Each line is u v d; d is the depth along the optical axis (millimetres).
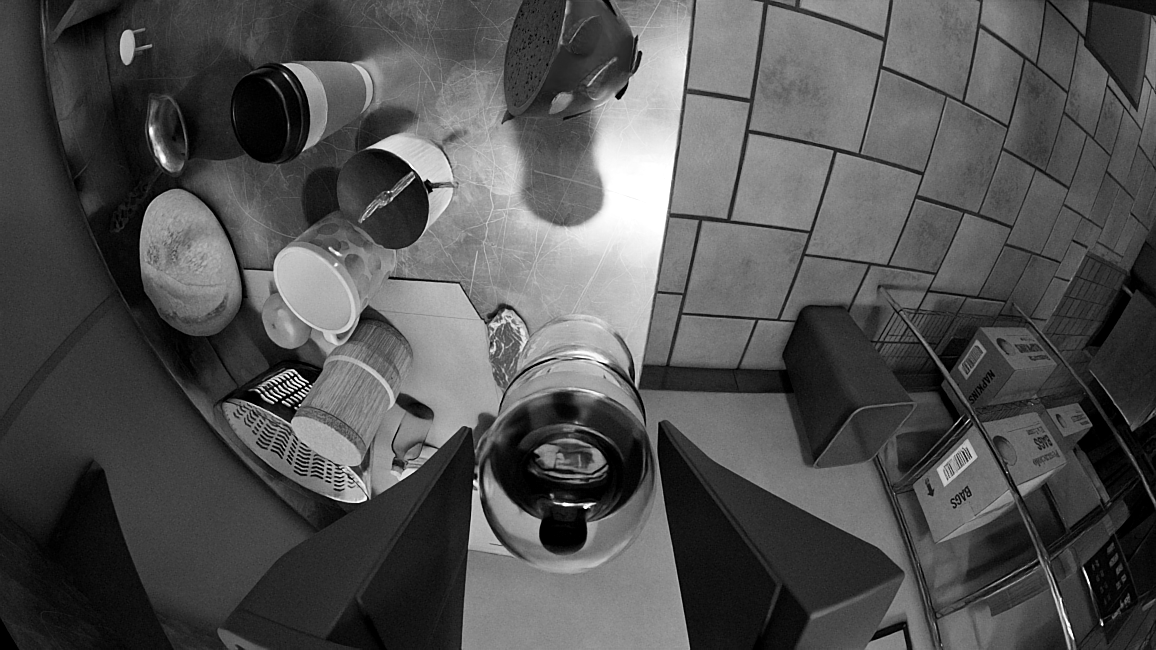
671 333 1551
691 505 82
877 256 1266
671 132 260
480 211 306
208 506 426
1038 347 1063
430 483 76
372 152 225
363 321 378
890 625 687
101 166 213
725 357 1618
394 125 263
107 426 245
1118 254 975
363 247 274
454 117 260
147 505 288
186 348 405
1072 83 616
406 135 258
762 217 1224
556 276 340
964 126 902
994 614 495
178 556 317
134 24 156
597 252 324
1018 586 461
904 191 1096
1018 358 1024
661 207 296
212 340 454
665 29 217
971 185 1025
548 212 304
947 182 1041
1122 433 1737
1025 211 1024
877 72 878
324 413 277
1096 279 1121
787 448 1310
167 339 365
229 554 442
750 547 54
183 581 306
